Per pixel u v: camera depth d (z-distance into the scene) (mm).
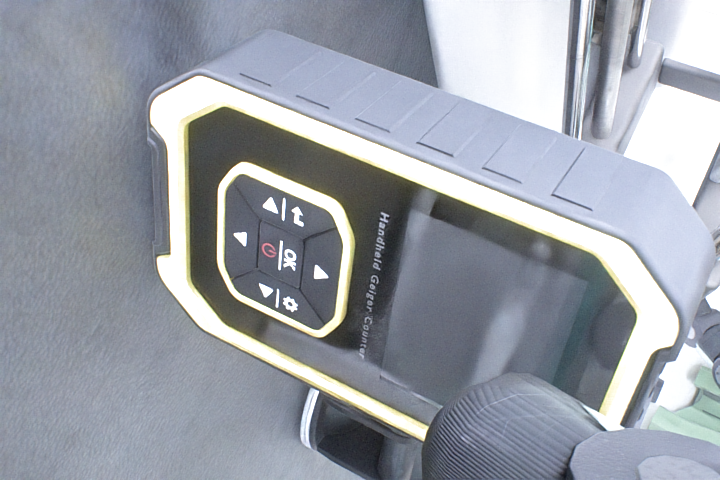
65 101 171
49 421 209
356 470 375
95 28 170
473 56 278
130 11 177
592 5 392
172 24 191
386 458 363
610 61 521
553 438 102
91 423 226
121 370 229
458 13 260
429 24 279
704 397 2785
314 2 244
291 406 362
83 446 227
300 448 395
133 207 205
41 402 203
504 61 274
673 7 646
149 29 185
